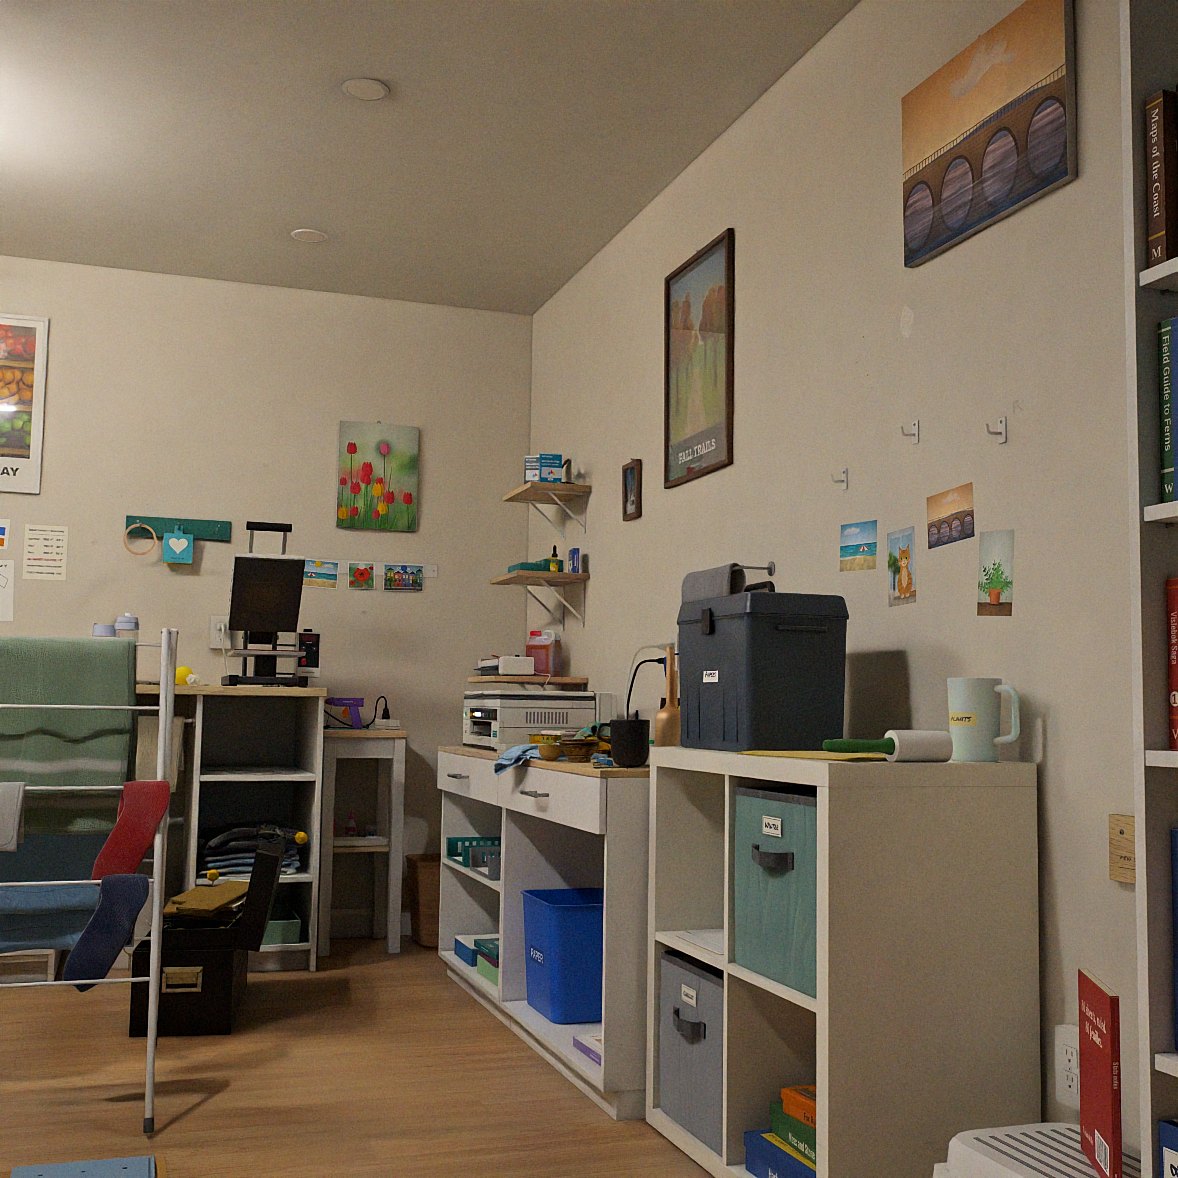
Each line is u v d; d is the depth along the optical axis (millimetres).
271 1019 3627
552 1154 2569
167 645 3021
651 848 2807
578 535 4674
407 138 3698
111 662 2975
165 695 2975
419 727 5078
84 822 2977
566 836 3633
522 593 5249
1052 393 2267
